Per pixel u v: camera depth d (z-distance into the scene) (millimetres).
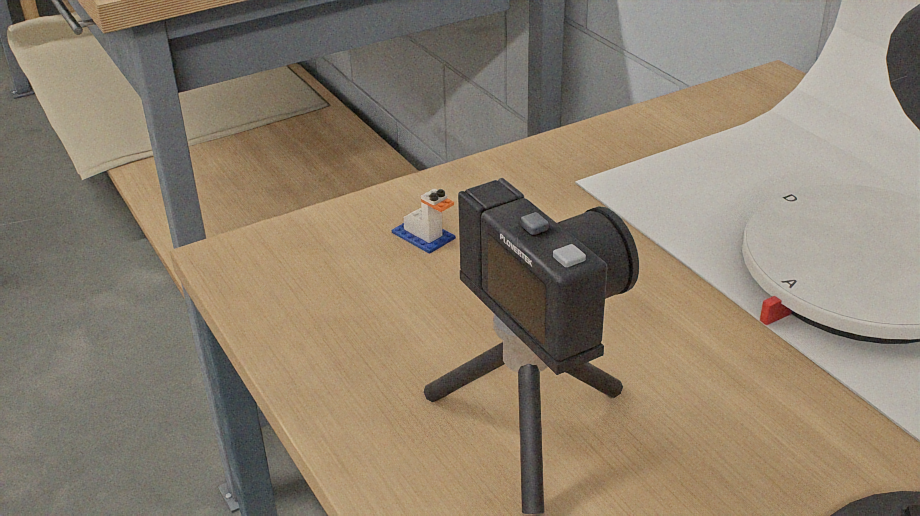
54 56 2700
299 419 728
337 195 2118
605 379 720
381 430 718
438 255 888
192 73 1343
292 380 762
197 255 895
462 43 1941
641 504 659
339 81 2556
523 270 602
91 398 1927
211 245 907
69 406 1910
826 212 872
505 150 1033
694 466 684
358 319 819
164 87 1286
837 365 759
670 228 910
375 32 1455
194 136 2321
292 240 911
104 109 2439
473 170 1002
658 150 1027
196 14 1266
